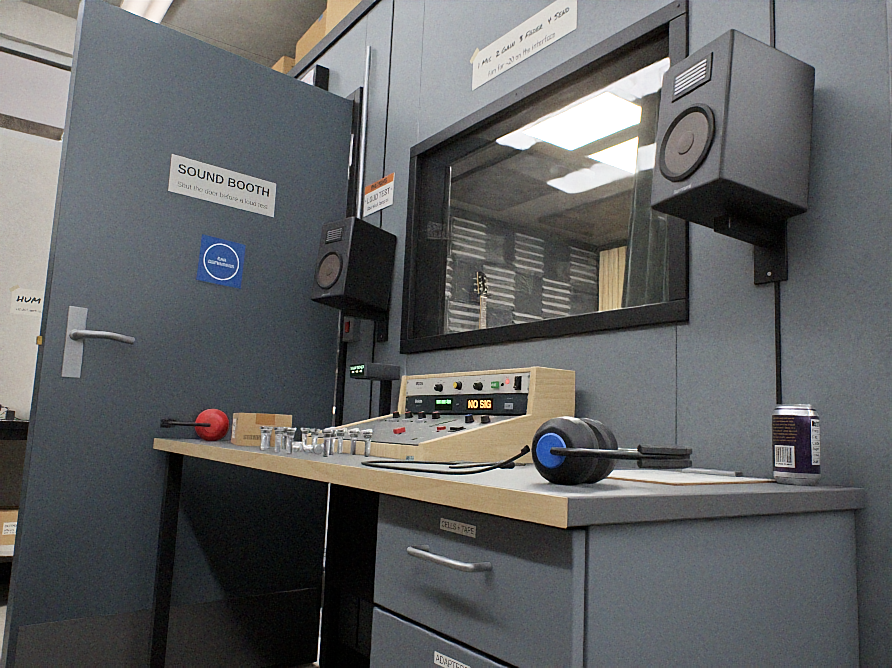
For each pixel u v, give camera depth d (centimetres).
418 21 237.6
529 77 185.6
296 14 363.0
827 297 115.7
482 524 84.8
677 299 138.6
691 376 135.1
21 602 186.5
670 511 79.6
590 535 73.7
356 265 219.2
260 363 236.6
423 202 228.2
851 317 112.2
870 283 110.4
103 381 203.7
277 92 248.0
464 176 426.7
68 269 199.6
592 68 169.9
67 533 194.9
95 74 208.1
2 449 341.1
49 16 368.6
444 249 230.5
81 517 197.4
